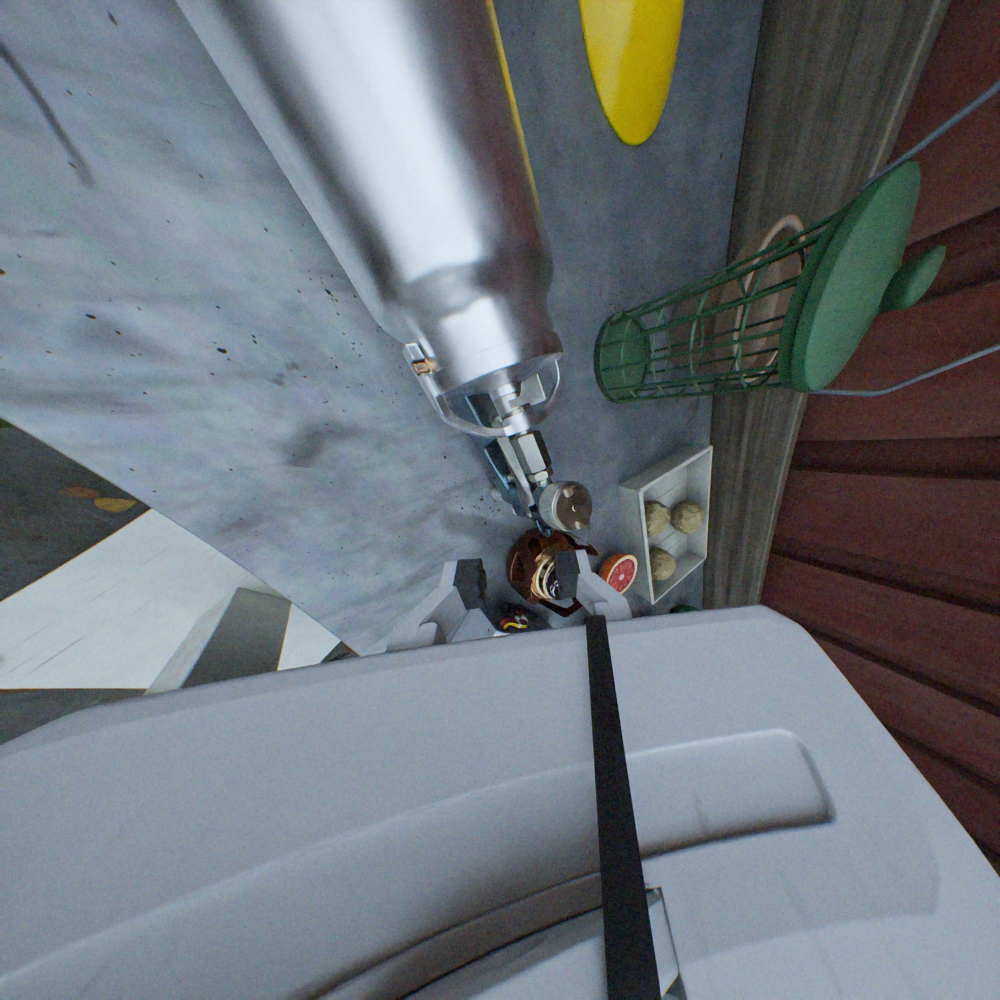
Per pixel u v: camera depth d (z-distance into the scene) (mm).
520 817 66
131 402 178
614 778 62
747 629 100
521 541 327
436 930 58
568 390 314
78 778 71
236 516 207
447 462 265
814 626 602
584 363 315
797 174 330
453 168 115
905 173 174
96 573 727
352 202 118
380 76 107
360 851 63
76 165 160
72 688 784
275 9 104
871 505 422
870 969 58
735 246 379
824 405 404
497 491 283
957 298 316
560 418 319
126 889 61
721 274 233
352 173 114
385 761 70
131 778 70
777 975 56
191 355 181
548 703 79
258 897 61
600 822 56
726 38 308
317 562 237
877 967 59
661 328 254
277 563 225
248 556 216
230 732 74
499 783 68
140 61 163
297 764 70
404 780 68
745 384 237
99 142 161
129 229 167
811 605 560
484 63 119
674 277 351
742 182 358
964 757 531
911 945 60
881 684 552
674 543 557
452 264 123
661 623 100
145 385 178
